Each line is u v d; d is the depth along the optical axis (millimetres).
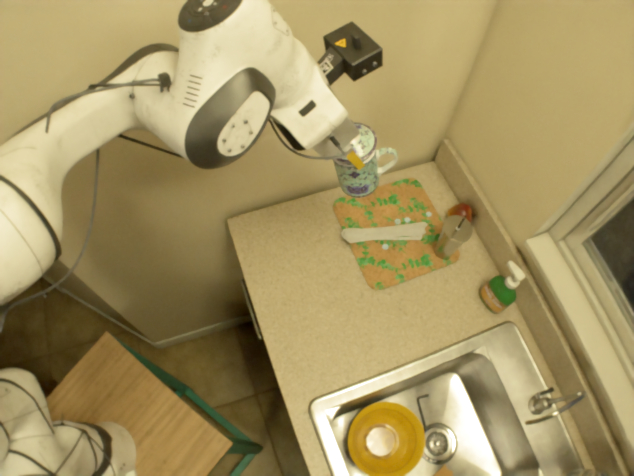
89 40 579
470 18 809
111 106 417
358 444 1018
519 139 873
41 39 541
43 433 544
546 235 923
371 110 970
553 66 710
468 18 807
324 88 460
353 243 1088
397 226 1097
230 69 375
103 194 887
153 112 407
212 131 383
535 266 943
